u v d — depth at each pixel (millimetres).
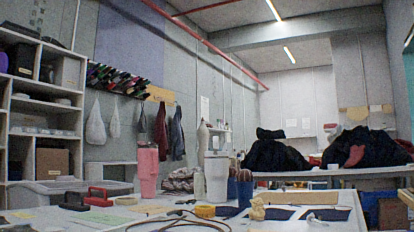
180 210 826
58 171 1986
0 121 1662
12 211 741
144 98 3573
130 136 3320
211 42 5441
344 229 603
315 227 651
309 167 2601
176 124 4028
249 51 6578
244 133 6944
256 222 750
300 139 7663
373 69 4386
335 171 2325
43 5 2298
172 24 4367
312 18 4605
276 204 1001
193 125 4721
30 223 626
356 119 4386
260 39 4995
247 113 7295
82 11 2743
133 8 3509
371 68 4404
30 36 1860
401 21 3063
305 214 784
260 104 8321
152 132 3715
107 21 3073
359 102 4440
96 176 2552
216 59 5799
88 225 689
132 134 3355
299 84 7869
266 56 6930
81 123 2213
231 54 6612
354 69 4539
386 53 4305
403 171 2077
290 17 4788
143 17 3693
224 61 6181
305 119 7670
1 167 1593
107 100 3026
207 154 1100
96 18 2927
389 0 3501
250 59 7161
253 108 7800
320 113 7503
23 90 2040
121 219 780
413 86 3214
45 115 2270
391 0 3379
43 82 1967
